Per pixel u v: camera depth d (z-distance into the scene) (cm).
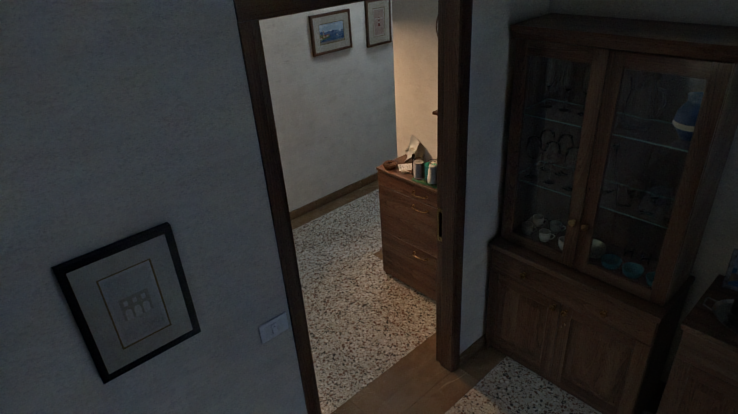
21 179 115.3
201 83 136.6
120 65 121.5
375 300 356.6
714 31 184.2
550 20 222.8
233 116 146.3
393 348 315.2
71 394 140.5
